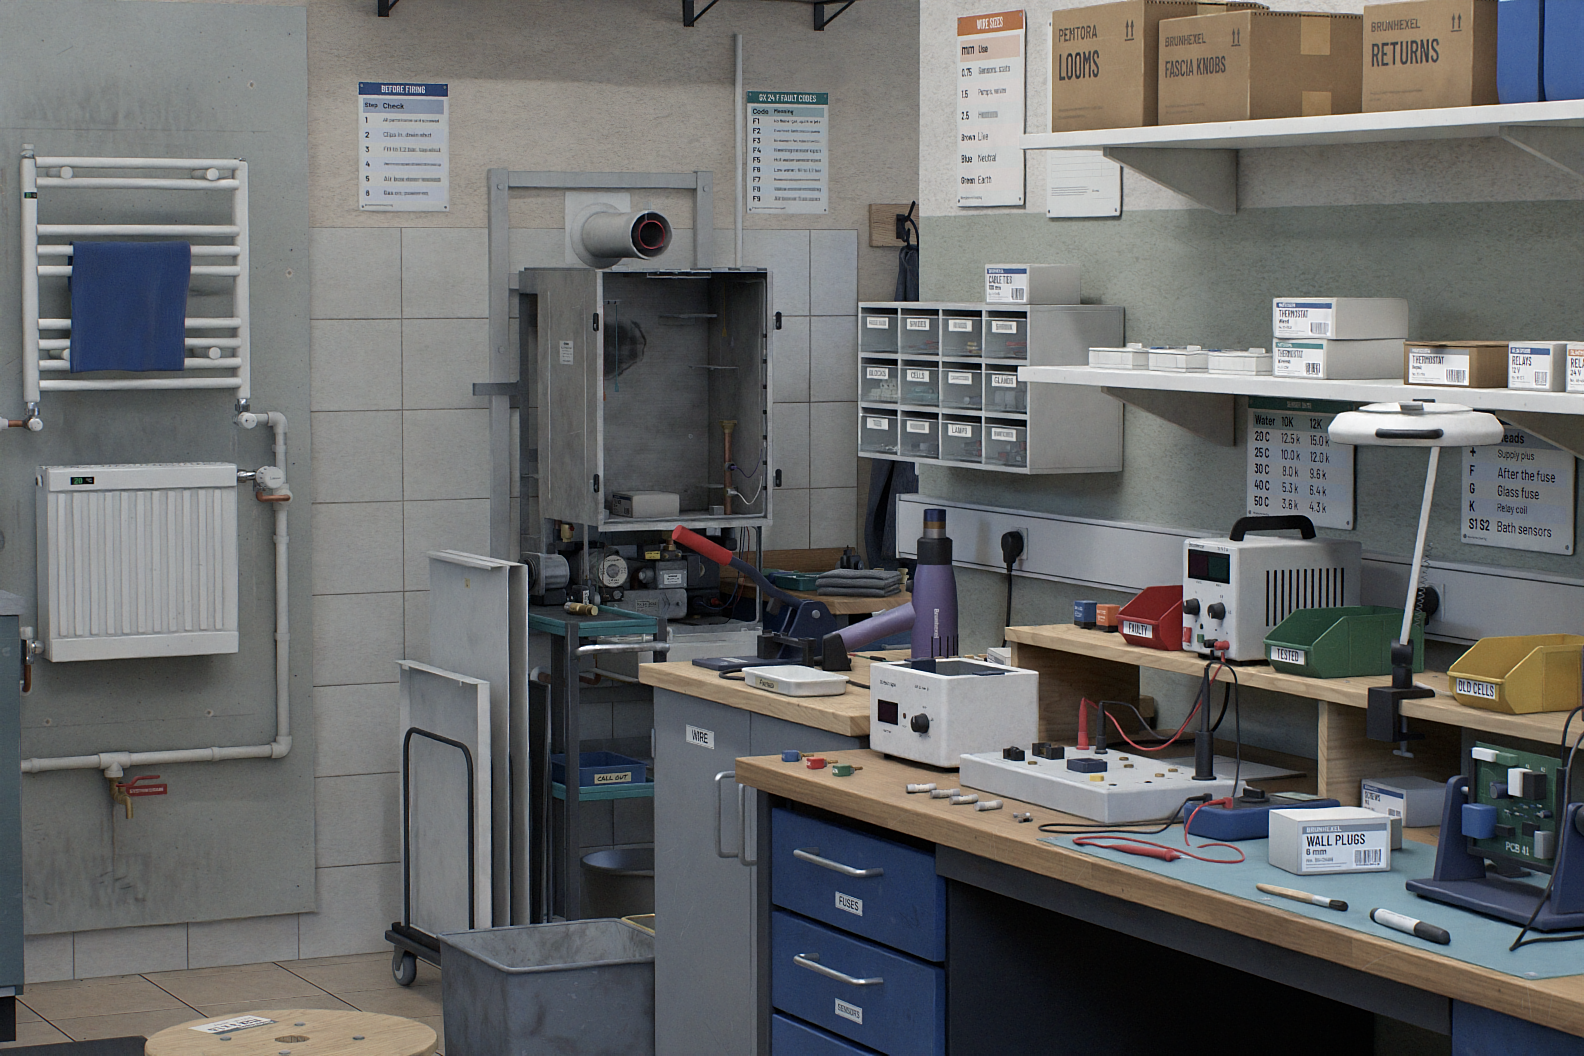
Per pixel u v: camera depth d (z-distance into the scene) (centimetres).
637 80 812.3
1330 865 391.5
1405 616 418.1
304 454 779.6
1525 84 400.2
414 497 794.7
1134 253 522.4
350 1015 588.0
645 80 813.2
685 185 816.5
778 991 483.8
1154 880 390.6
